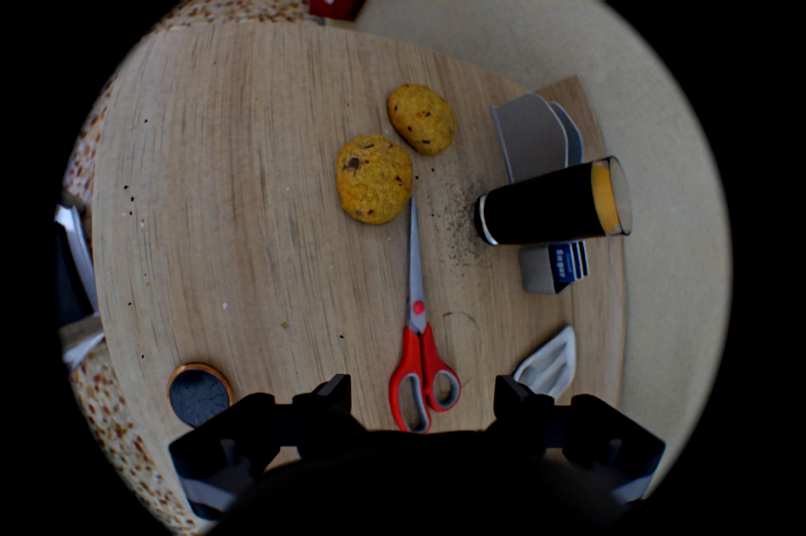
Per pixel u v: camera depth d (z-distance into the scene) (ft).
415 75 0.907
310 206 0.717
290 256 0.689
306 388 0.695
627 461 0.170
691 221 0.859
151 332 0.508
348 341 0.759
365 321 0.786
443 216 0.938
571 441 0.300
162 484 2.381
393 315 0.832
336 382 0.448
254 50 0.624
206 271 0.585
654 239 1.064
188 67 0.529
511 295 1.111
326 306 0.732
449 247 0.947
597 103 1.151
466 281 0.982
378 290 0.810
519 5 1.278
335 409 0.296
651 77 0.806
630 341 1.227
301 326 0.697
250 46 0.616
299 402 0.347
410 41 2.206
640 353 1.173
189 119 0.551
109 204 0.451
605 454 0.196
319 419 0.268
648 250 1.102
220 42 0.567
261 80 0.642
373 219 0.752
